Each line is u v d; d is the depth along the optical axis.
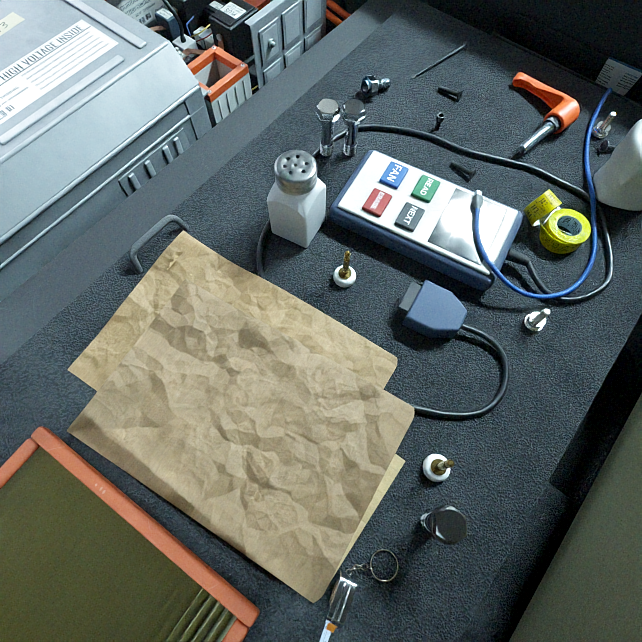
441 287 0.437
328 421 0.402
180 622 0.318
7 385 0.420
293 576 0.355
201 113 0.609
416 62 0.594
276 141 0.539
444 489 0.386
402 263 0.474
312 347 0.429
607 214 0.499
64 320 0.446
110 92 0.521
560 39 0.741
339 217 0.472
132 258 0.453
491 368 0.429
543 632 0.353
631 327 0.446
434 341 0.439
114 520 0.345
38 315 0.461
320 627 0.346
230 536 0.367
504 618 0.475
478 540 0.371
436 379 0.424
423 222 0.460
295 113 0.557
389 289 0.461
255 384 0.415
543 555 0.499
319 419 0.402
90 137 0.516
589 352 0.435
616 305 0.455
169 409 0.408
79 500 0.348
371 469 0.386
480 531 0.373
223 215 0.497
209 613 0.346
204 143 0.553
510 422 0.409
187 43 0.723
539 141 0.541
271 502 0.375
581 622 0.321
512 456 0.397
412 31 0.618
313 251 0.479
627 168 0.465
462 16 0.826
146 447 0.395
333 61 0.611
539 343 0.439
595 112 0.549
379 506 0.380
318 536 0.366
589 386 0.422
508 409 0.413
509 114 0.558
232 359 0.425
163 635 0.328
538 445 0.401
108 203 0.575
